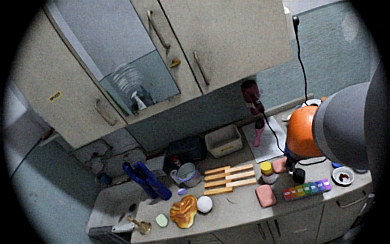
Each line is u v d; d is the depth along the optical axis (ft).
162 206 2.882
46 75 1.641
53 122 2.001
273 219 2.264
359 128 0.627
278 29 1.470
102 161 3.578
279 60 1.640
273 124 3.232
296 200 2.080
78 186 3.919
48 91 1.751
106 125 2.050
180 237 2.369
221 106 3.372
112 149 3.952
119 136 3.721
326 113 0.806
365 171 1.904
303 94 3.251
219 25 1.451
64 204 3.409
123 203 4.428
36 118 3.411
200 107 3.373
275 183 2.381
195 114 3.467
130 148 3.941
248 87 2.726
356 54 2.756
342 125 0.689
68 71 1.635
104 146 3.889
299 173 2.205
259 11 1.384
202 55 1.602
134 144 3.871
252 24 1.447
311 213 2.244
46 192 3.130
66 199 3.501
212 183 2.750
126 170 2.629
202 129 3.700
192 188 2.920
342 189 1.907
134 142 3.834
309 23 2.493
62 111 1.912
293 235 2.737
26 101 3.150
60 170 3.625
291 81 3.088
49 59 1.546
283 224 2.398
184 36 1.499
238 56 1.614
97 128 2.073
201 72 1.576
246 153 3.011
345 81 3.084
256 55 1.610
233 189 2.592
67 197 3.543
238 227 2.210
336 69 2.943
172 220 2.532
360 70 2.938
